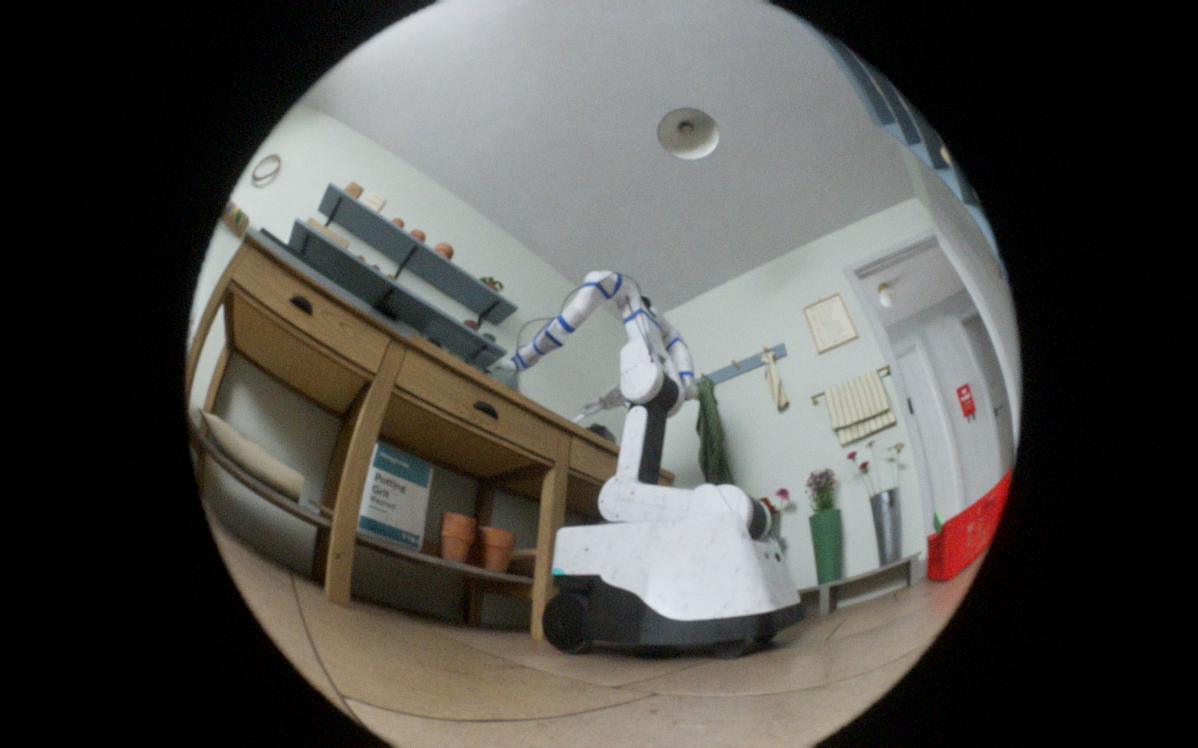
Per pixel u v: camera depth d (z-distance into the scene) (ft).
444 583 4.727
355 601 2.826
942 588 1.530
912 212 5.998
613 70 5.137
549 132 6.399
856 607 3.584
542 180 7.418
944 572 1.830
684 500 3.298
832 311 7.068
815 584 5.032
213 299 1.664
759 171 6.790
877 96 3.121
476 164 6.963
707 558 2.553
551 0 3.462
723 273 9.437
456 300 6.798
